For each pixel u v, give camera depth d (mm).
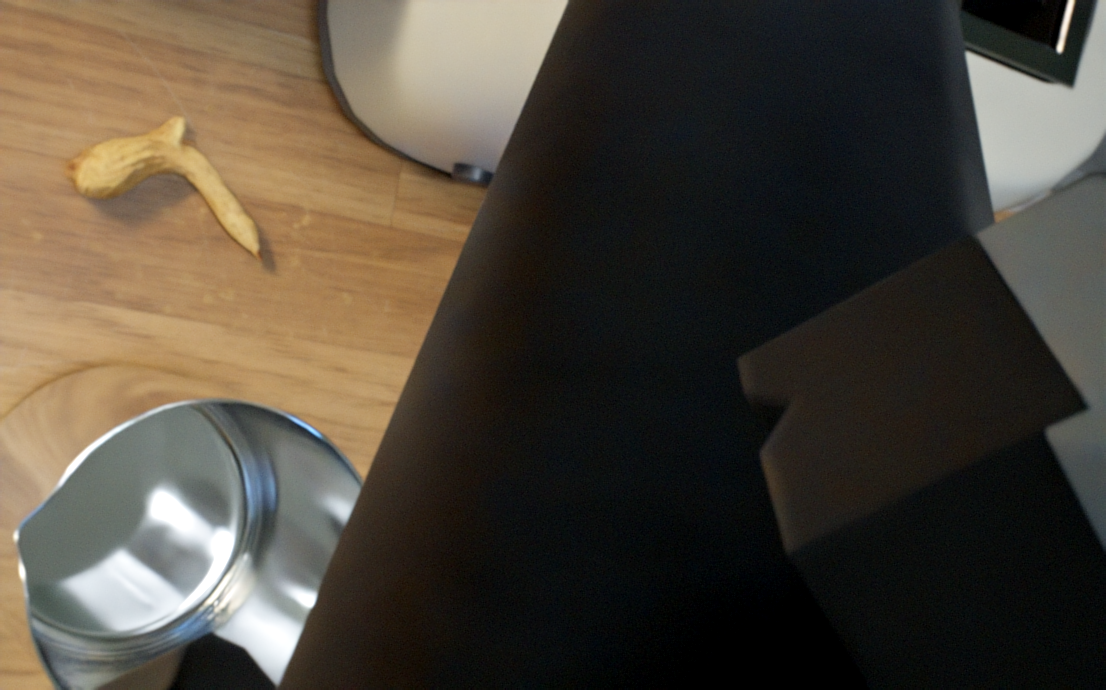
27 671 513
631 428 74
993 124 418
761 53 120
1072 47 426
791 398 58
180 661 67
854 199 105
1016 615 51
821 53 123
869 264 98
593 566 65
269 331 539
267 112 533
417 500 69
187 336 527
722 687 61
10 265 502
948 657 52
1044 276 56
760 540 70
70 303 510
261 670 73
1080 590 51
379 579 65
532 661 60
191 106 522
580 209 95
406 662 60
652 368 79
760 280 91
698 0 125
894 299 61
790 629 65
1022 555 50
